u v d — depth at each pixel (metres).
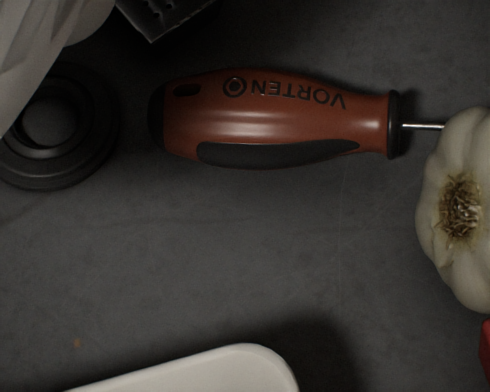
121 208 0.442
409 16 0.476
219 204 0.441
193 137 0.432
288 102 0.427
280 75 0.433
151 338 0.417
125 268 0.430
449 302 0.417
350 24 0.476
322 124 0.427
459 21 0.473
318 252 0.429
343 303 0.419
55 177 0.445
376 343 0.412
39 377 0.412
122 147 0.454
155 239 0.435
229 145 0.429
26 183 0.446
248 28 0.477
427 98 0.457
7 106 0.281
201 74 0.437
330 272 0.425
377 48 0.469
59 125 0.460
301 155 0.430
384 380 0.405
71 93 0.460
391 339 0.412
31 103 0.466
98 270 0.430
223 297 0.423
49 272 0.431
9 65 0.268
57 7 0.264
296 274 0.426
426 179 0.412
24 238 0.438
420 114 0.454
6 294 0.428
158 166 0.450
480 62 0.464
